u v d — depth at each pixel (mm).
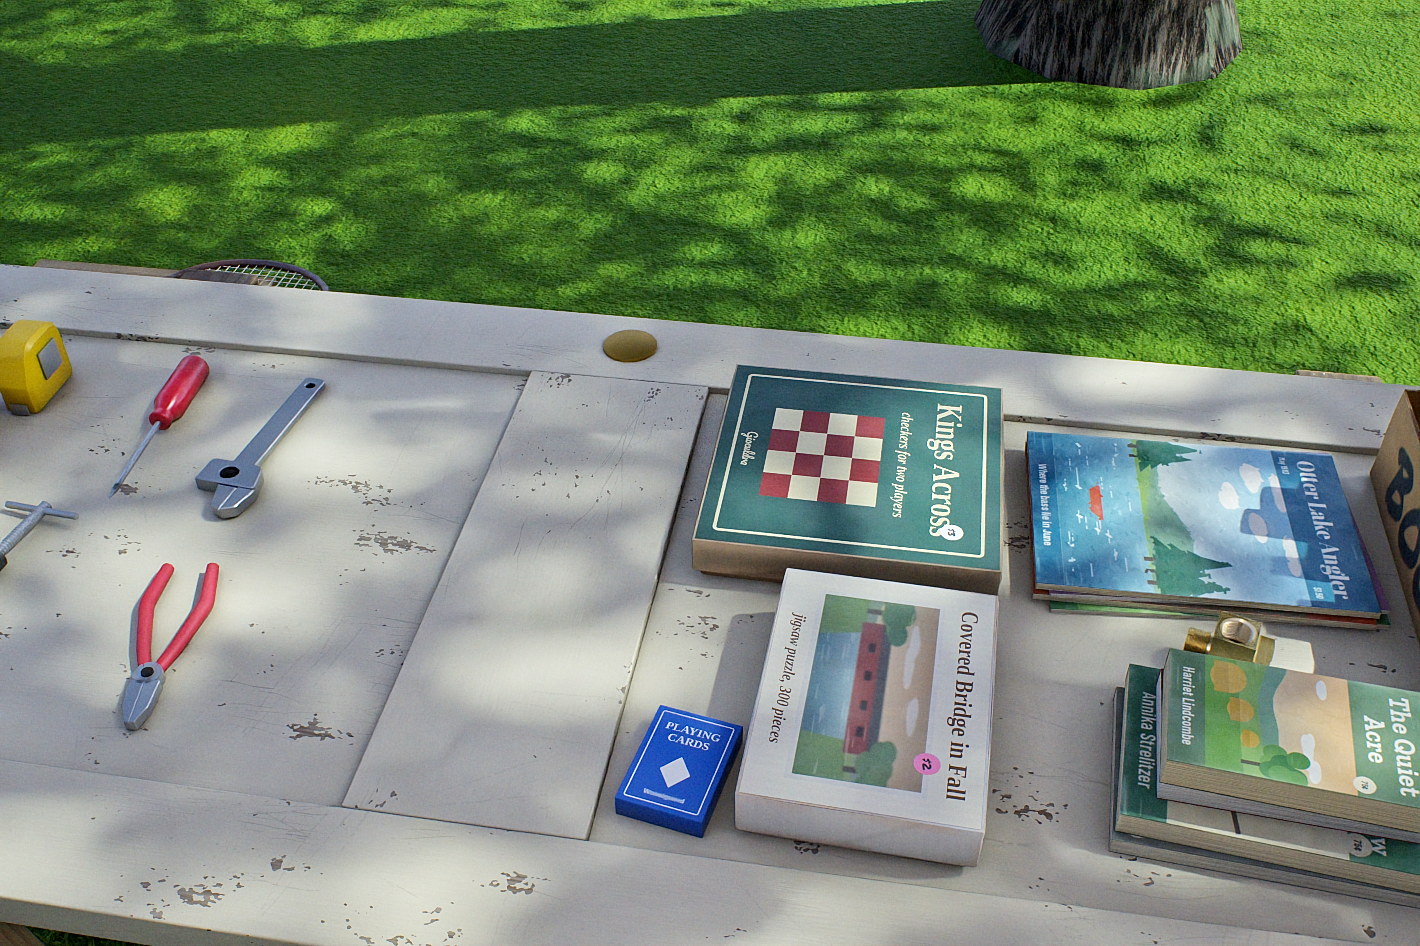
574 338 1460
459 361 1430
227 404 1391
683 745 1037
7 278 1558
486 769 1035
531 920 939
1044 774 1038
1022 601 1175
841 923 936
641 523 1241
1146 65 4834
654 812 997
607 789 1031
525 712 1077
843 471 1237
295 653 1135
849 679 1045
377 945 925
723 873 966
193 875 966
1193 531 1208
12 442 1347
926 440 1269
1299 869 957
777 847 991
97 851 981
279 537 1241
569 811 1006
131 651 1138
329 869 970
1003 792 1026
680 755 1030
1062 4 4855
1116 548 1193
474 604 1165
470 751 1048
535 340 1458
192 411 1382
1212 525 1214
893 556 1153
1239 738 962
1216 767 943
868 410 1303
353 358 1445
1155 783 989
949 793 965
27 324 1376
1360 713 978
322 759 1053
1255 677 1004
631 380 1403
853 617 1094
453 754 1046
